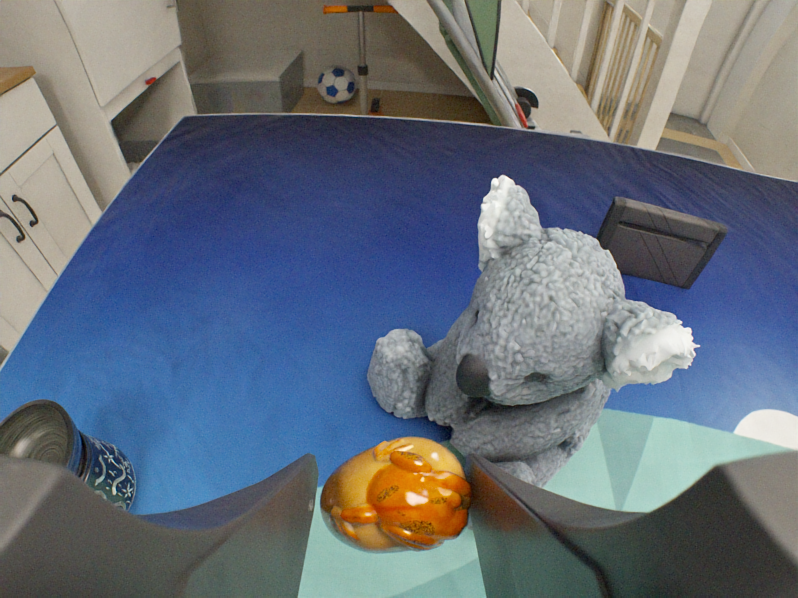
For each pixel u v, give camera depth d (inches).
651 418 13.14
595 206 20.30
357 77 96.23
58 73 38.61
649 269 16.67
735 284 17.02
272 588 3.20
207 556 2.12
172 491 11.63
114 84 42.86
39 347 14.76
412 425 13.34
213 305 16.36
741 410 12.99
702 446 12.27
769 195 21.88
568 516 2.67
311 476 4.96
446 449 5.11
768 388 13.47
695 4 40.96
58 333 15.26
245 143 23.91
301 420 13.41
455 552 10.76
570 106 56.85
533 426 10.61
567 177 21.80
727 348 14.79
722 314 15.92
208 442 12.78
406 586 10.14
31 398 13.24
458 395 11.72
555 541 2.42
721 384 13.77
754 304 16.23
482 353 8.74
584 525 2.27
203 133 24.93
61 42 35.69
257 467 12.34
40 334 15.18
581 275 7.73
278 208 20.05
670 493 11.36
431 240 18.64
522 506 3.13
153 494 11.49
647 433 12.80
